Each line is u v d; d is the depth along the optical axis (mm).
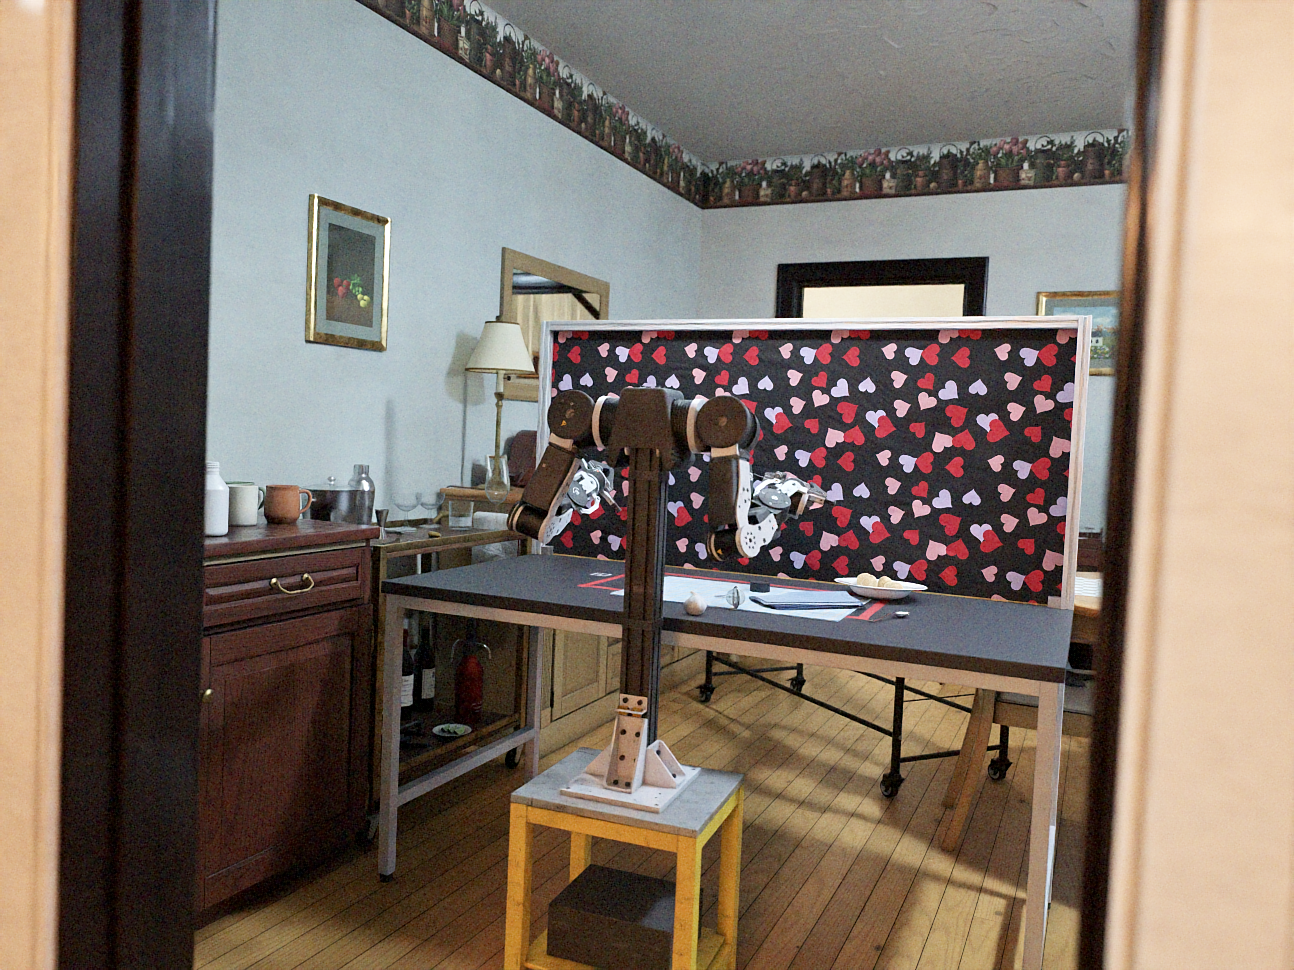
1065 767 3640
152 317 1006
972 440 2592
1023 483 2542
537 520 1913
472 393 3846
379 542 2920
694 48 4113
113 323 979
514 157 4016
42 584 946
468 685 3271
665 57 4225
